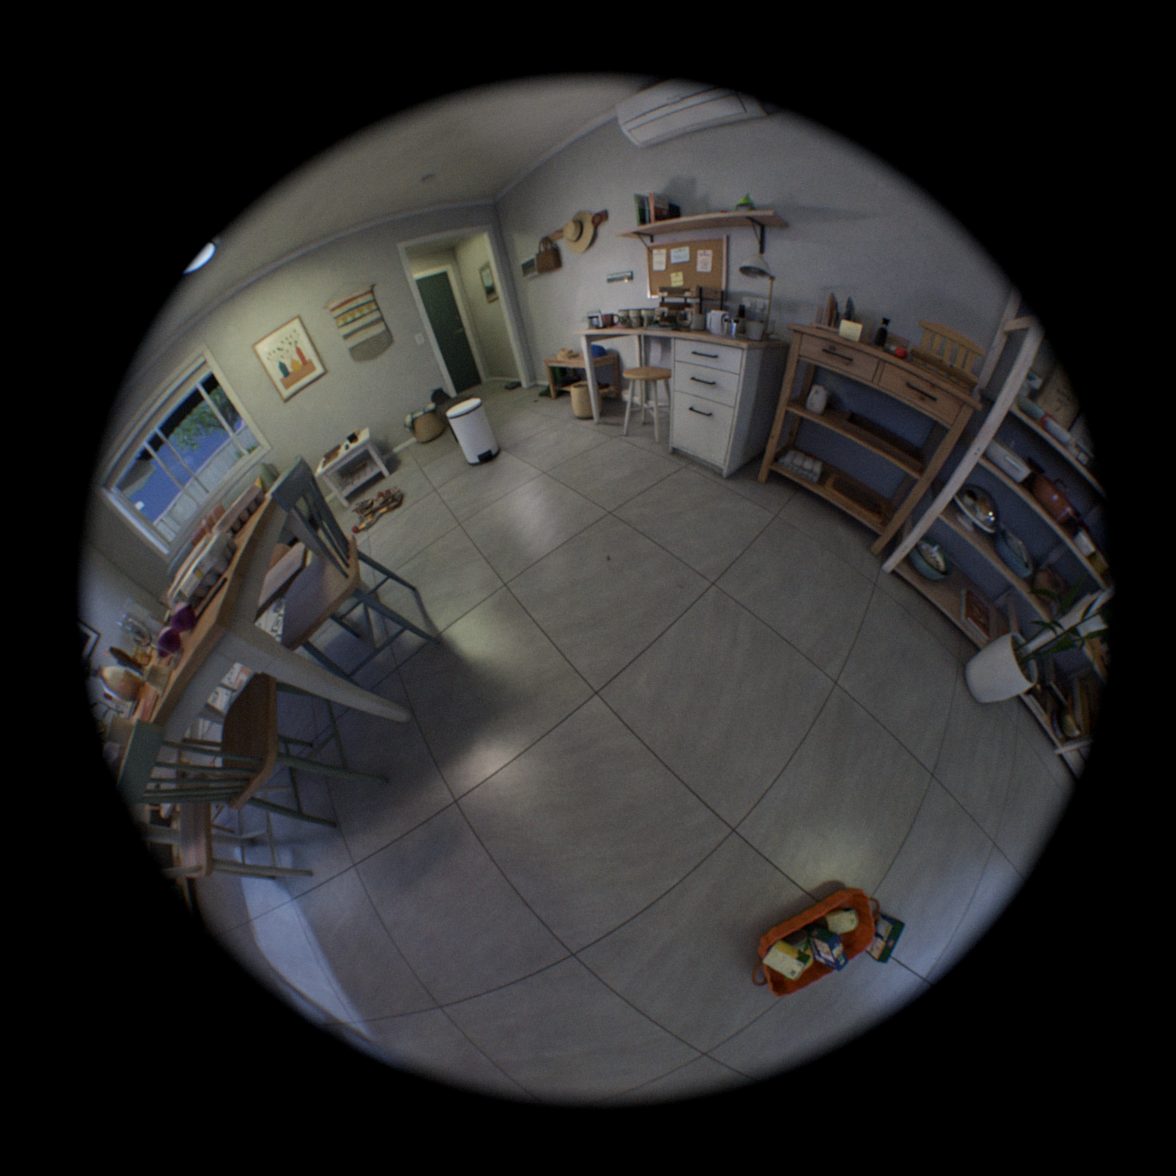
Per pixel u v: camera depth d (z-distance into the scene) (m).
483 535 1.351
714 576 1.044
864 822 0.451
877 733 0.595
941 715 0.533
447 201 0.868
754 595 0.973
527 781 0.709
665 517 1.261
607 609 1.020
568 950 0.389
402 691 0.909
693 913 0.428
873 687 0.684
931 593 0.764
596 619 1.002
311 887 0.395
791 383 0.867
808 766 0.609
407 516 1.603
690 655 0.881
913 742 0.529
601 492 1.425
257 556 0.440
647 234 0.898
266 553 0.484
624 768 0.709
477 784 0.708
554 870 0.547
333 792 0.660
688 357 1.042
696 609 0.974
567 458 1.687
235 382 0.818
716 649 0.879
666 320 1.179
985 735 0.397
